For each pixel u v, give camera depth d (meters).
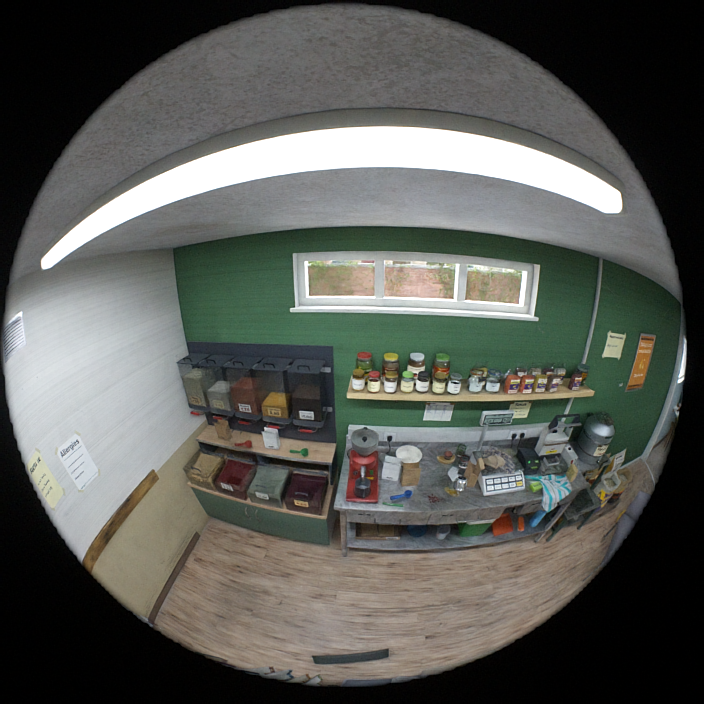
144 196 0.277
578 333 1.353
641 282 1.061
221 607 1.060
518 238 1.240
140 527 1.077
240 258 1.529
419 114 0.202
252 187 0.506
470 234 1.290
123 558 0.787
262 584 1.357
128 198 0.278
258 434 1.996
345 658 0.701
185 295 1.677
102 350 1.030
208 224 0.902
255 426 1.979
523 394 1.343
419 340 1.557
